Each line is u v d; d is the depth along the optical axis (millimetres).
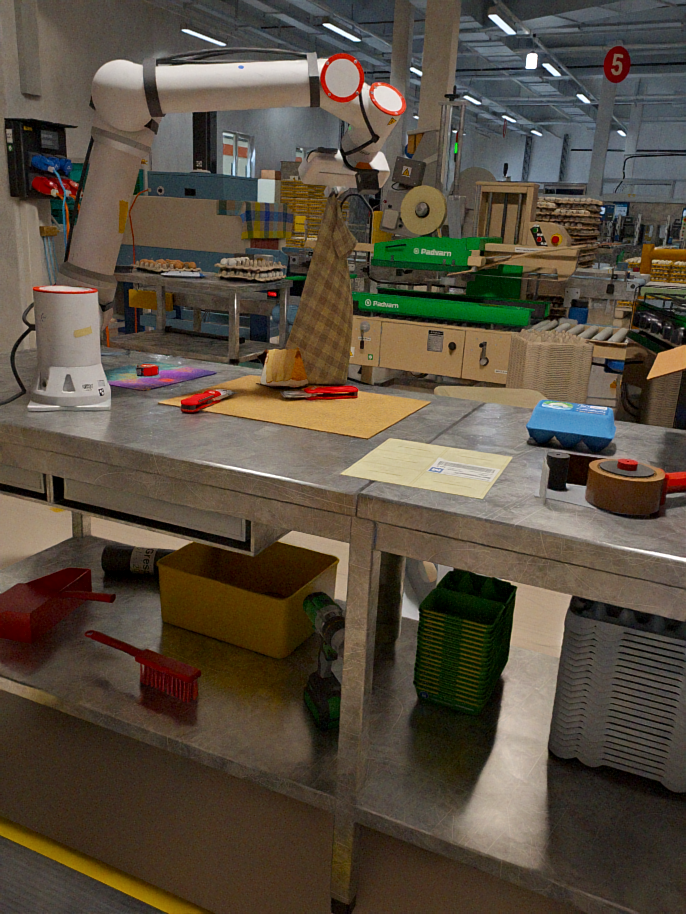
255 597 1737
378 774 1417
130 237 6207
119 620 1887
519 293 4490
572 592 1100
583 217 6518
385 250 4262
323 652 1542
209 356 4062
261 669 1717
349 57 1435
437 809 1343
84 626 1854
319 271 1807
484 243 4137
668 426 2816
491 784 1409
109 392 1587
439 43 9494
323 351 1833
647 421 3060
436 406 1719
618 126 35235
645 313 3244
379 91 1569
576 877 1223
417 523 1129
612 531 1067
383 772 1423
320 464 1282
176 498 1355
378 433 1480
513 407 1747
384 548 1208
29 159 3996
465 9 15637
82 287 1562
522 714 1611
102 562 2094
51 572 2111
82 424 1437
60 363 1508
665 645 1352
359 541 1212
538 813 1348
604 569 1032
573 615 1410
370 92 1556
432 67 9591
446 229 5296
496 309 3978
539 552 1063
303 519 1257
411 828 1303
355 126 1604
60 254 6558
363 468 1270
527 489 1215
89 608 1936
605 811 1362
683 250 5803
